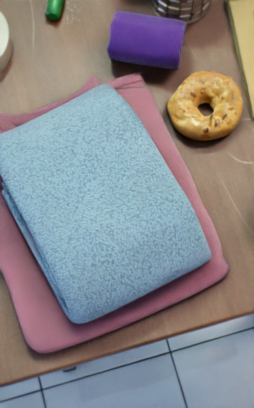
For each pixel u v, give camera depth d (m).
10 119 0.707
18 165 0.622
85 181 0.613
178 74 0.729
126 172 0.614
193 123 0.678
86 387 1.316
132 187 0.606
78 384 1.319
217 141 0.698
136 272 0.587
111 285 0.583
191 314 0.634
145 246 0.587
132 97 0.707
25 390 1.318
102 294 0.582
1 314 0.640
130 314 0.625
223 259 0.633
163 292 0.629
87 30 0.754
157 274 0.593
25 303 0.625
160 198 0.597
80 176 0.615
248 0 0.746
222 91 0.692
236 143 0.697
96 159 0.621
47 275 0.615
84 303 0.580
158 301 0.627
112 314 0.624
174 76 0.729
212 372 1.318
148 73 0.731
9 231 0.654
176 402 1.300
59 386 1.319
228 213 0.669
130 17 0.698
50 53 0.745
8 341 0.631
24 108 0.721
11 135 0.646
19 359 0.624
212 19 0.754
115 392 1.311
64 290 0.579
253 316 1.355
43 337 0.612
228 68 0.730
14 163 0.623
